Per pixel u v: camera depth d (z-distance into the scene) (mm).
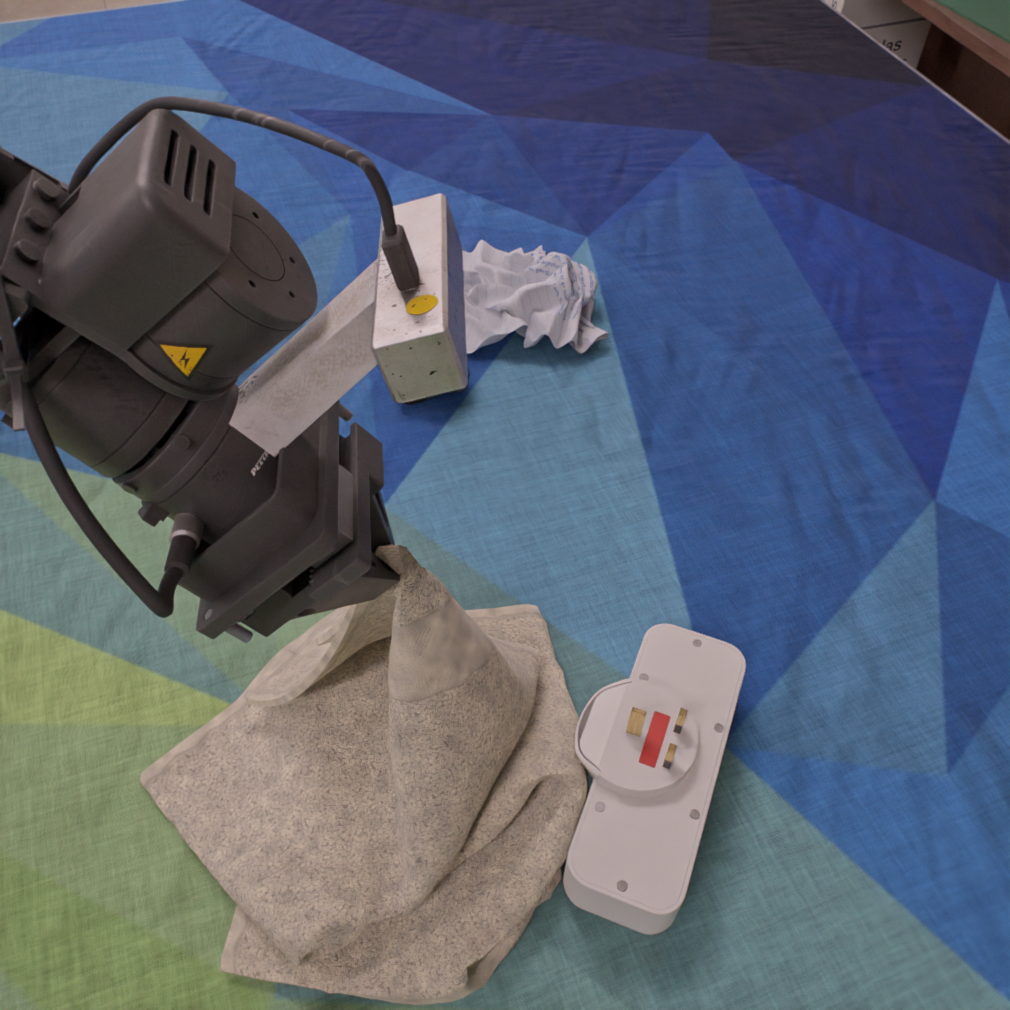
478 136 1036
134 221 279
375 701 567
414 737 470
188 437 346
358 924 482
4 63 1114
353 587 408
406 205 359
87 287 292
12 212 311
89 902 520
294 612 393
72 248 290
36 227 307
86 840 542
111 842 541
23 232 302
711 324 843
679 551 683
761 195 975
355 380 345
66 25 1179
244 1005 490
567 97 1094
